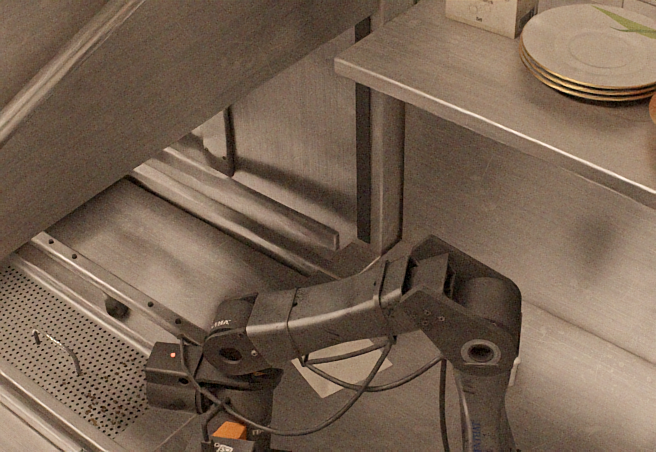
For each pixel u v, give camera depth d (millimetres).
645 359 1536
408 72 1194
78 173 1130
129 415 1640
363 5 1418
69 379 1696
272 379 1164
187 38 1180
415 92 1168
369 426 1462
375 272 1067
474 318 1004
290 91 1659
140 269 1877
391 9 1467
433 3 1310
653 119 1088
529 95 1156
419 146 1611
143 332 1763
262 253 1909
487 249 1632
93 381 1693
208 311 1797
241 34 1249
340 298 1066
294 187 1777
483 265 1059
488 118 1125
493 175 1545
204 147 1859
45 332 1713
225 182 1827
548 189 1491
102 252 1913
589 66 1154
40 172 1086
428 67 1201
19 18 984
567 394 1494
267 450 1193
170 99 1199
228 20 1221
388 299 1024
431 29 1263
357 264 1712
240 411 1164
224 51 1238
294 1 1301
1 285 1863
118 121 1147
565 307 1588
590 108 1137
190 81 1213
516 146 1116
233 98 1285
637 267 1458
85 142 1120
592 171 1068
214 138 1826
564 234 1515
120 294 1739
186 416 1486
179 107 1216
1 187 1051
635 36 1200
